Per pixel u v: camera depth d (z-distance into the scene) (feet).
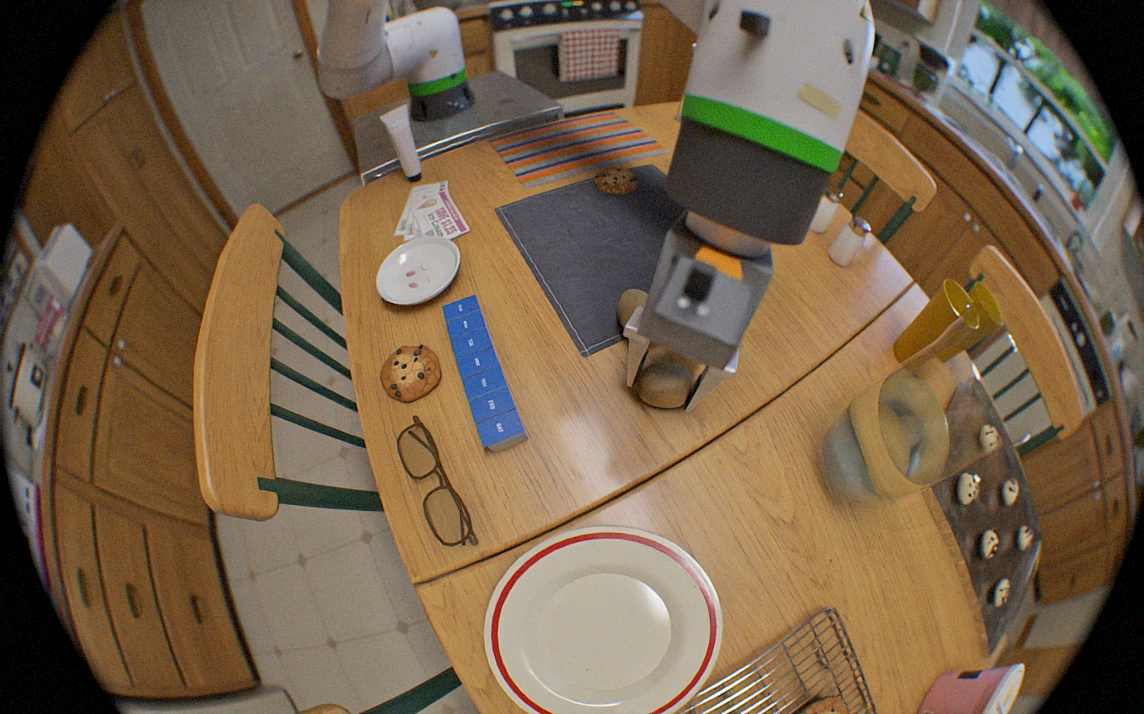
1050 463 1.729
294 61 3.616
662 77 5.513
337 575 2.761
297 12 2.721
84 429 0.904
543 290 1.365
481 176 1.769
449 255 1.411
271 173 5.089
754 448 1.062
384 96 3.820
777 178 0.505
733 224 0.583
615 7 3.865
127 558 0.932
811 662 0.687
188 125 2.926
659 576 0.839
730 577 0.868
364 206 1.699
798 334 1.274
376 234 1.570
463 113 2.146
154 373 2.332
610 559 0.867
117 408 1.527
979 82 1.864
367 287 1.399
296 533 2.927
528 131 2.016
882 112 3.167
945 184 2.835
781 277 1.418
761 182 0.519
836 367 1.200
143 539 1.293
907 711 0.436
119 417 1.528
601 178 1.684
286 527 2.943
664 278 0.772
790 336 1.269
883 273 1.470
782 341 1.258
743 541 0.920
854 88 0.376
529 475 1.035
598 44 4.193
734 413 1.123
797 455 1.042
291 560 2.760
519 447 1.077
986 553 0.661
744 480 1.013
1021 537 0.622
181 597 1.417
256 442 0.726
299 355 4.051
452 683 0.847
